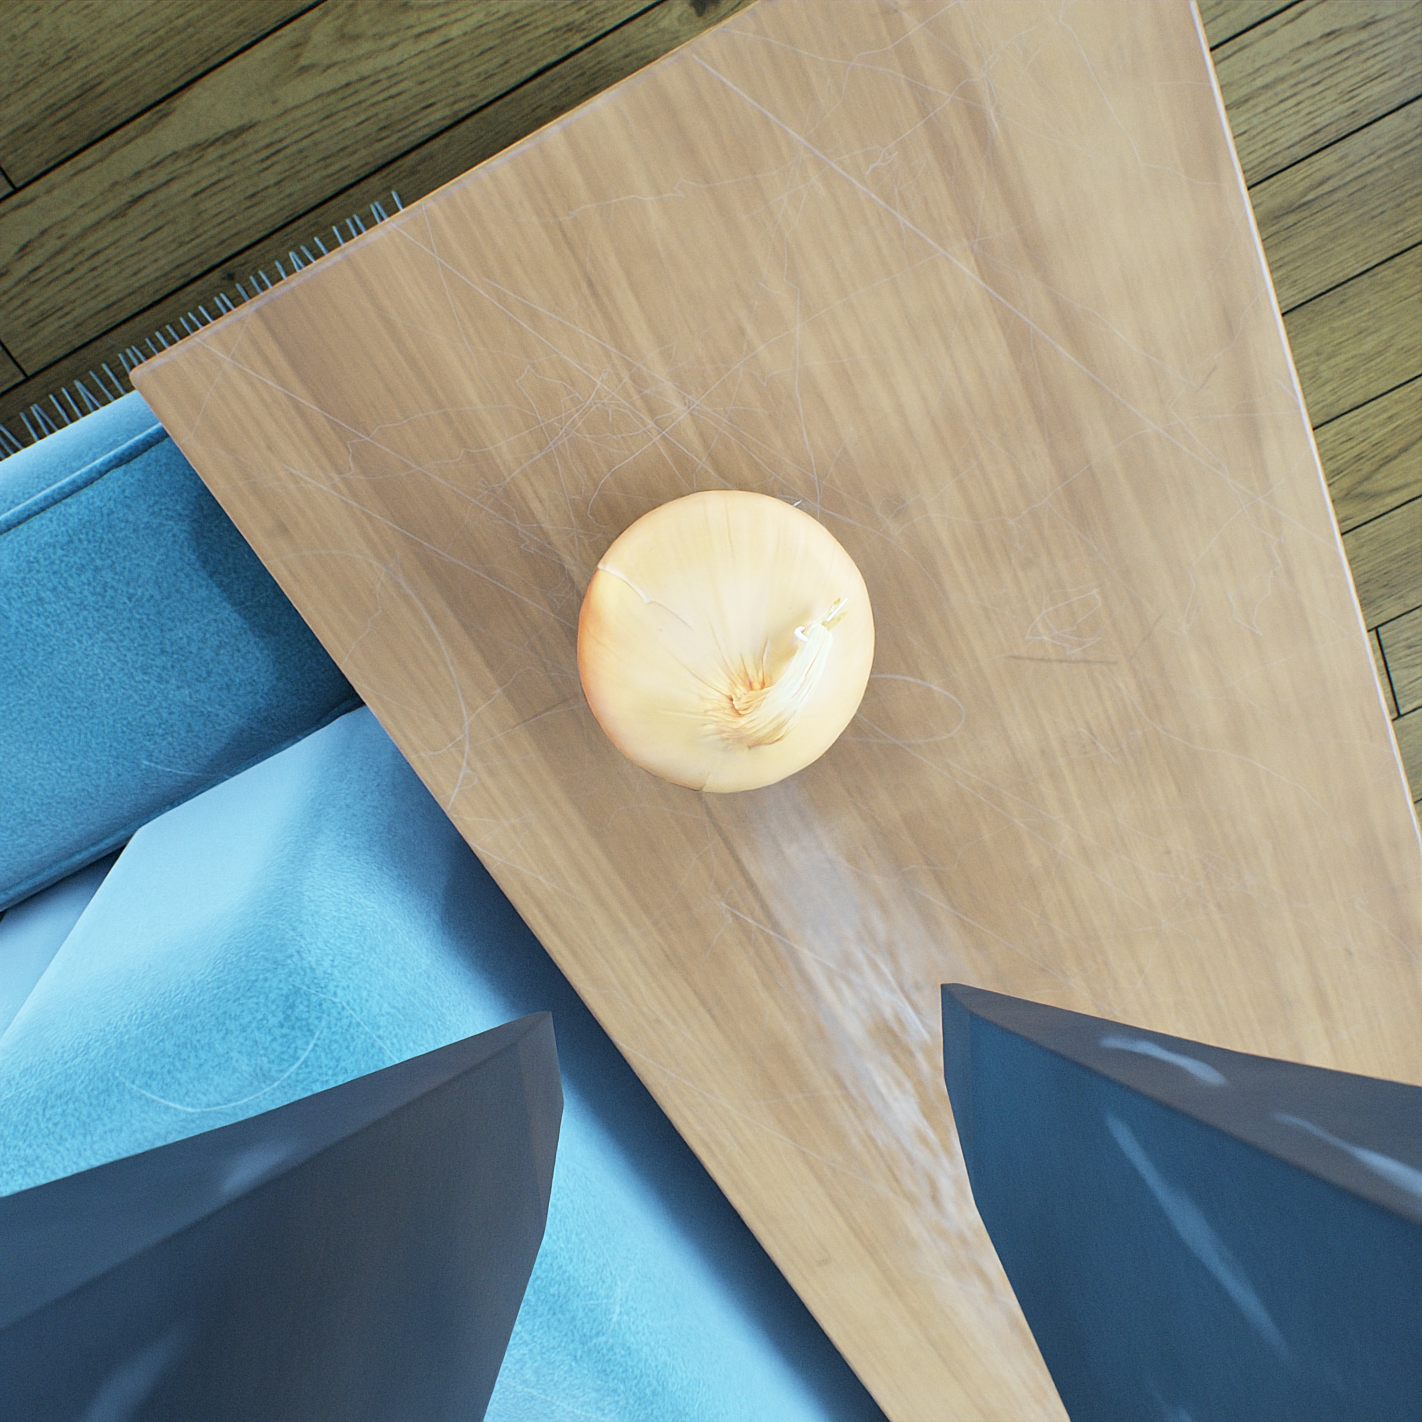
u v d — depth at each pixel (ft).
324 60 2.985
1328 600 1.259
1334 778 1.358
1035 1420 1.820
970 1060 0.323
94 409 3.294
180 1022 1.178
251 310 1.041
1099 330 1.115
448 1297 0.274
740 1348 1.705
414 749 1.238
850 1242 1.614
